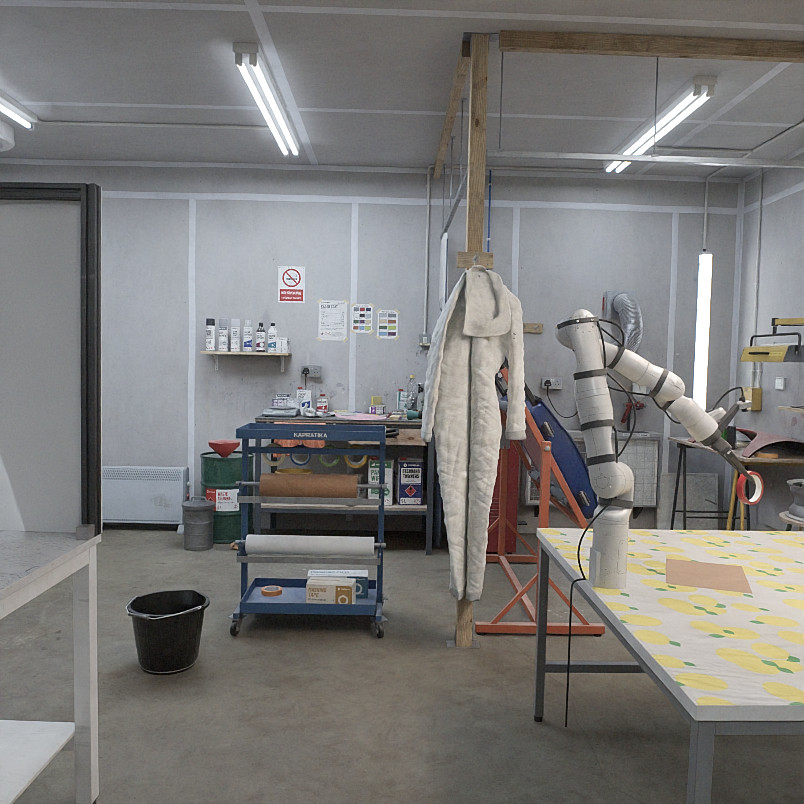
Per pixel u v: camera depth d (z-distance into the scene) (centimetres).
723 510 554.1
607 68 346.3
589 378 192.4
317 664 306.5
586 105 397.0
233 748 238.6
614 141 459.9
